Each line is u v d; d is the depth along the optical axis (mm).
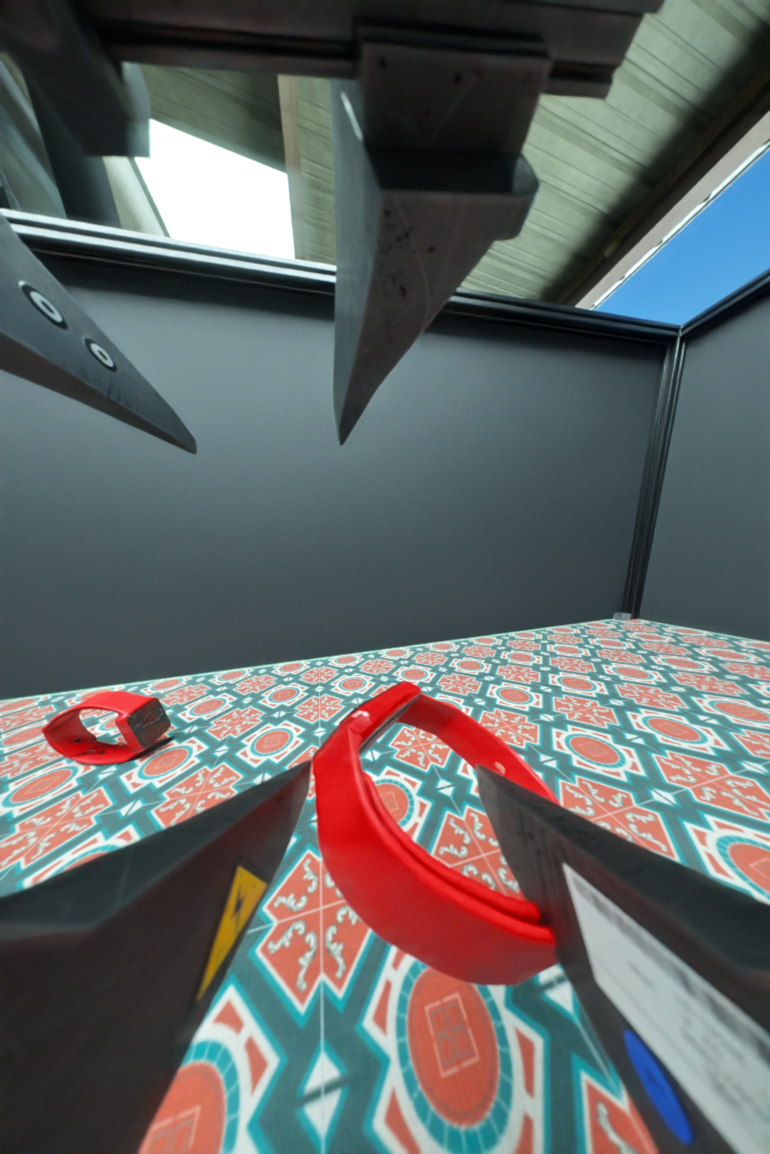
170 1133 69
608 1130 66
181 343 279
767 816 138
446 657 375
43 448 275
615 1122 67
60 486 286
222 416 302
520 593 454
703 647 357
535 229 2638
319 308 298
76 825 155
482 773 69
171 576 330
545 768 176
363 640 409
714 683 267
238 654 372
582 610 494
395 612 410
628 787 159
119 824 154
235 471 318
